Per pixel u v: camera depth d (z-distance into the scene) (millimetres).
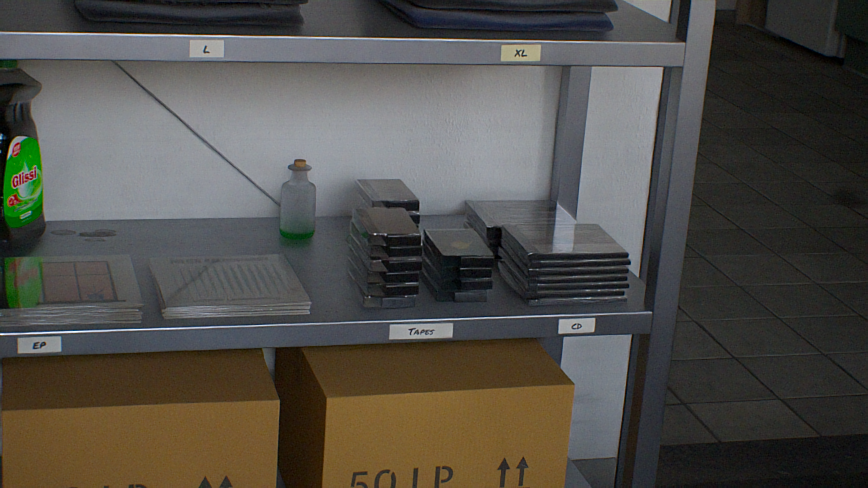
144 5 1849
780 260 3906
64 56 1764
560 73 2396
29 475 1963
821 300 3648
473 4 1900
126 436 1978
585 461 2628
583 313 2046
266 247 2207
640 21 2076
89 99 2223
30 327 1873
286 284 2029
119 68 2219
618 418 2626
